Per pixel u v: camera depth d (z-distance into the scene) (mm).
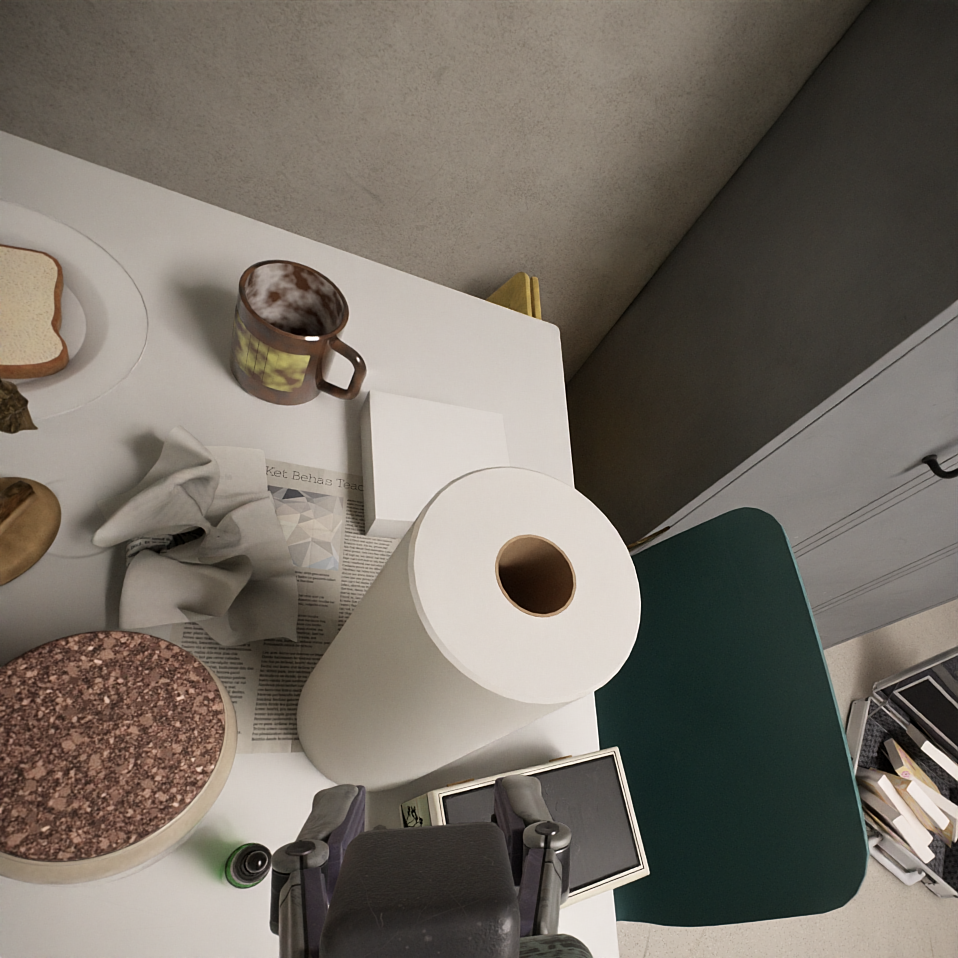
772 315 857
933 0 713
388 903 78
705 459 931
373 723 347
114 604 445
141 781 315
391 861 87
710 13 792
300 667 489
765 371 852
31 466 455
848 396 757
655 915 738
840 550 1170
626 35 804
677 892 725
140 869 375
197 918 398
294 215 972
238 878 368
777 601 718
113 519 433
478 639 268
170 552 442
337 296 543
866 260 737
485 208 994
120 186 585
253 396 564
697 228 1040
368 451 572
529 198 987
